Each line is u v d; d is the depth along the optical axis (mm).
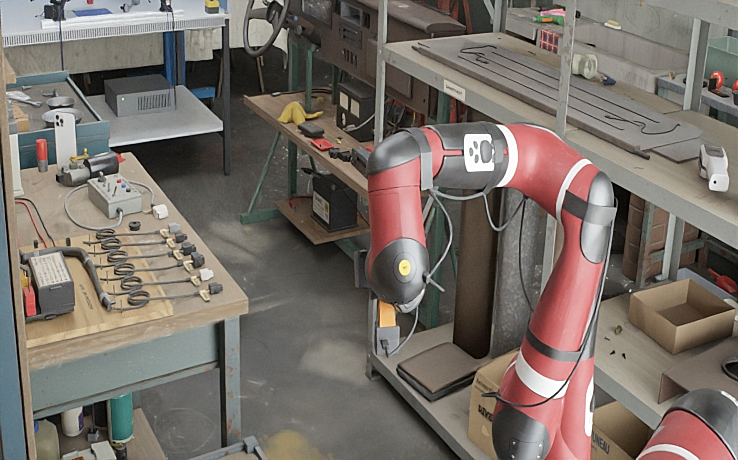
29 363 1866
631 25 4971
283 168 5680
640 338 2642
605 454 2722
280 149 5975
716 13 2012
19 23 4841
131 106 5566
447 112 3648
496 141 1551
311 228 4597
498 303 3433
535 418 1697
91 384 2014
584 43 5080
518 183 1644
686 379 2301
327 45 4378
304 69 7709
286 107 4419
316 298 4253
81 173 2629
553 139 1652
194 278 2163
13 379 839
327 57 4393
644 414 2354
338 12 4263
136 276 2113
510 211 3308
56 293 1926
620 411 2898
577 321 1633
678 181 2261
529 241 3324
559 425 1910
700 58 2771
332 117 4510
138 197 2488
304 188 5414
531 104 2752
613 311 2777
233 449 2127
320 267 4531
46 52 5998
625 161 2369
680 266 4734
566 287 1611
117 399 2874
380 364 3600
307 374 3697
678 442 899
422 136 1426
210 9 5218
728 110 3878
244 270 4460
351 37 4153
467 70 3009
